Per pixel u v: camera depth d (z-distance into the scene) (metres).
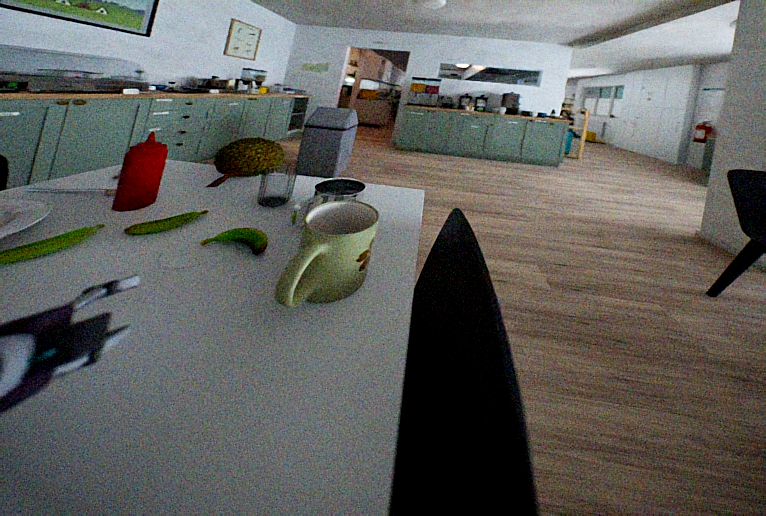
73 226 0.392
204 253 0.359
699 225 1.784
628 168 3.412
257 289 0.306
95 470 0.159
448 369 0.293
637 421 0.614
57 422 0.178
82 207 0.446
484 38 3.668
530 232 1.472
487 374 0.227
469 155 3.190
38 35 1.456
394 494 0.262
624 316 0.927
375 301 0.304
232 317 0.268
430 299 0.420
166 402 0.194
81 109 1.312
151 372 0.213
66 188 0.508
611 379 0.705
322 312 0.283
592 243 1.413
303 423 0.189
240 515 0.147
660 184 2.760
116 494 0.150
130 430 0.177
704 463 0.550
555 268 1.165
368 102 5.027
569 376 0.703
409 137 3.201
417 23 3.212
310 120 2.080
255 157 0.616
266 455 0.171
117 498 0.149
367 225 0.375
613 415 0.622
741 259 1.020
